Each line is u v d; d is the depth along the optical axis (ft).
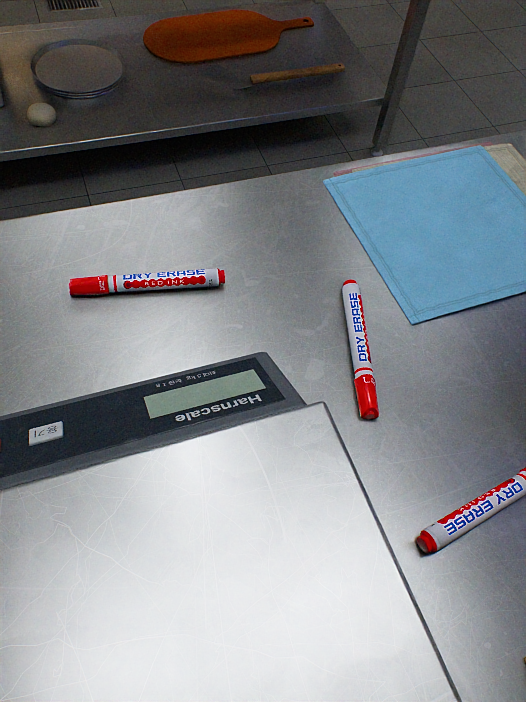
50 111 5.593
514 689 1.268
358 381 1.621
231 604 1.015
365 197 2.084
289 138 6.873
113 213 1.961
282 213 2.022
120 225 1.933
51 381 1.593
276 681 0.957
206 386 1.414
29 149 5.451
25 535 1.054
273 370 1.459
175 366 1.648
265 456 1.171
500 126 7.297
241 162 6.574
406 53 5.804
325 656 0.982
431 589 1.367
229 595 1.023
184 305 1.770
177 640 0.979
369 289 1.860
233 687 0.948
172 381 1.454
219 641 0.982
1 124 5.599
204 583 1.030
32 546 1.044
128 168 6.376
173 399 1.377
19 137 5.518
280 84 6.316
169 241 1.910
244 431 1.198
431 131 7.144
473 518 1.414
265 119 6.037
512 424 1.626
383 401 1.636
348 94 6.307
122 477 1.125
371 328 1.775
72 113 5.775
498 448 1.582
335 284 1.862
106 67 6.142
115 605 1.001
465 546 1.428
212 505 1.108
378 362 1.708
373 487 1.493
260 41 6.694
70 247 1.864
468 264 1.934
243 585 1.033
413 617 1.026
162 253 1.879
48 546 1.046
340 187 2.108
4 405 1.543
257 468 1.156
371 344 1.742
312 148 6.803
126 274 1.760
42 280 1.782
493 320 1.827
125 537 1.064
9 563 1.026
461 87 7.708
